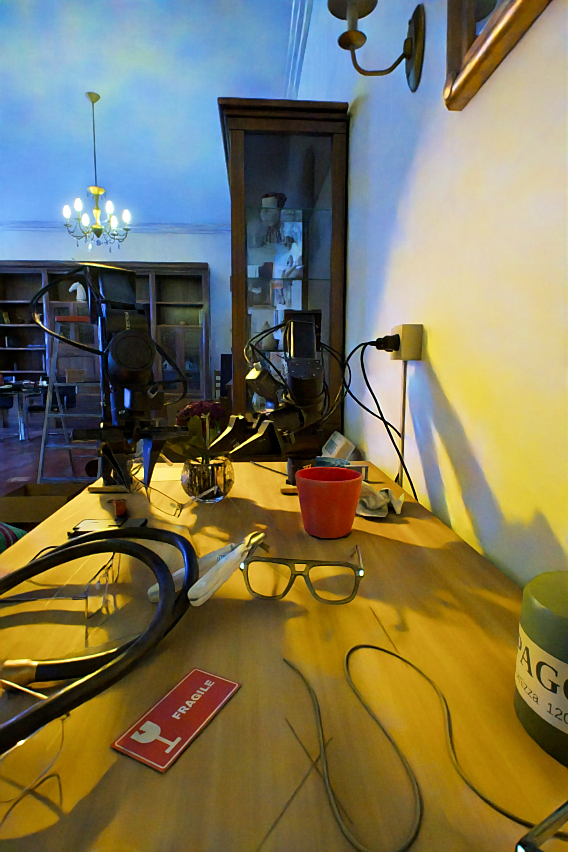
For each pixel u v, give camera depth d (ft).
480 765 1.059
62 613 1.700
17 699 1.261
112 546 1.844
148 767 1.052
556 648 1.055
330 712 1.223
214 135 14.726
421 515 2.818
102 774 1.032
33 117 13.594
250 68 11.328
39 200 20.660
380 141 4.209
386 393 4.076
